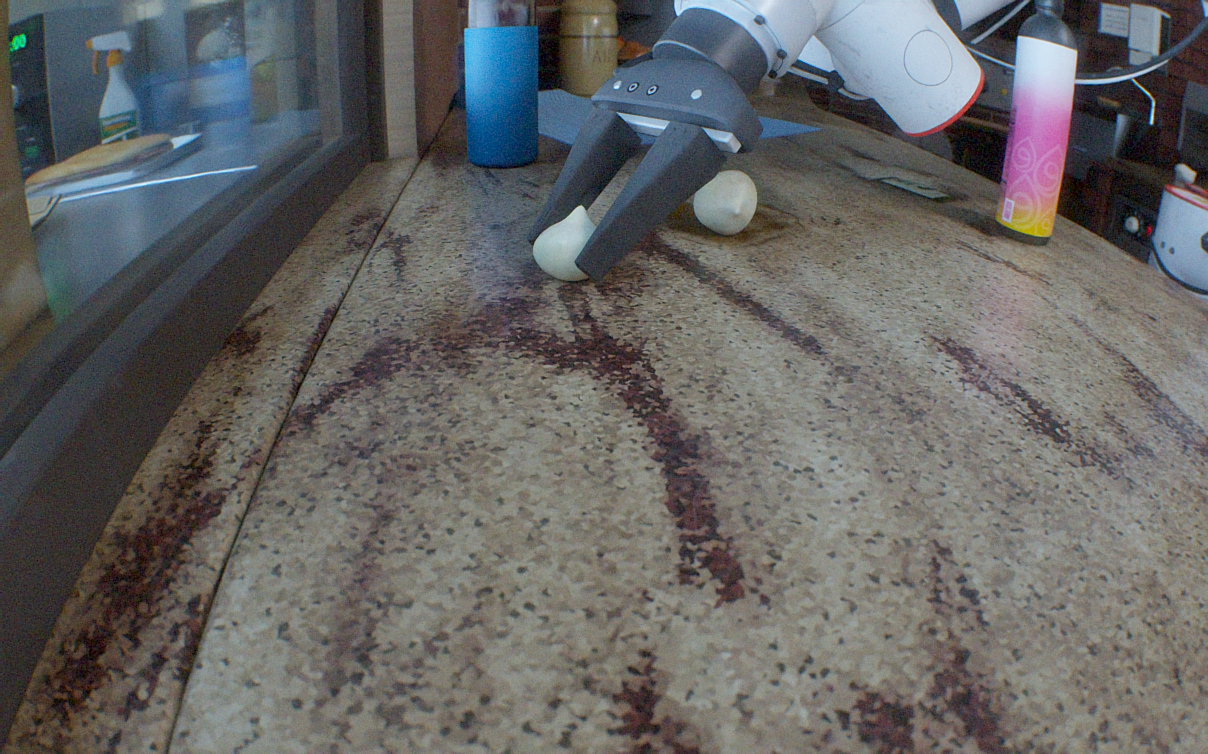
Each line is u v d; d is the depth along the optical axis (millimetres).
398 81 629
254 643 146
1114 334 318
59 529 142
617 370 276
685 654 152
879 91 399
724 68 334
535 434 235
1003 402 254
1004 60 456
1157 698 115
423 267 378
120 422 186
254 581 165
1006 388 264
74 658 126
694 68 337
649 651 153
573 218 356
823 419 245
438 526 192
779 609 164
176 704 126
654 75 357
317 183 443
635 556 183
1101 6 1599
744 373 275
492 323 313
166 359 224
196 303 253
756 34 335
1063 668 133
